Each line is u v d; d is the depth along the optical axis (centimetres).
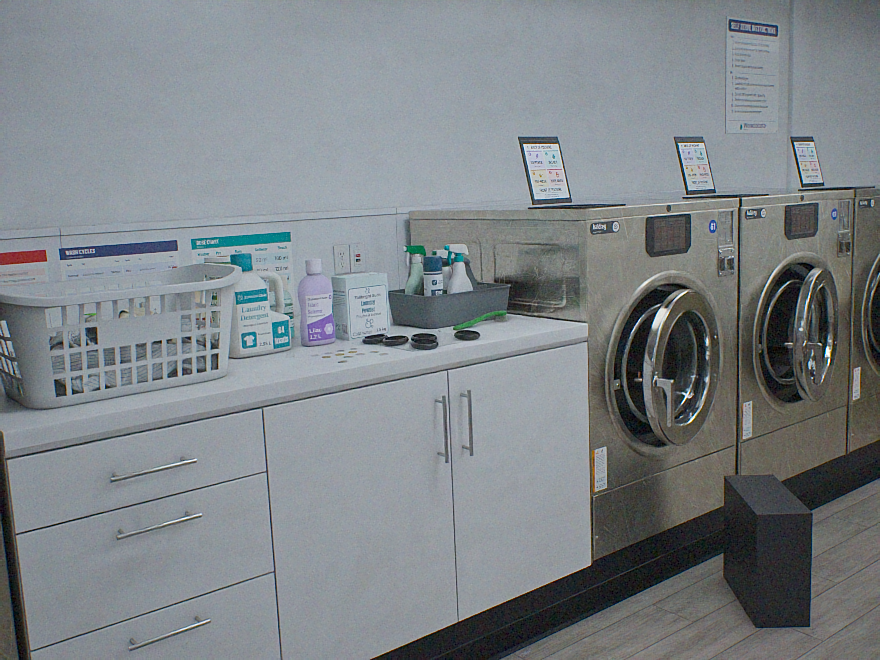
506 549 283.1
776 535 294.2
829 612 308.0
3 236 278.7
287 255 341.4
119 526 205.0
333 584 243.3
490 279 334.3
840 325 401.2
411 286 310.5
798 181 590.9
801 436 390.7
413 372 253.2
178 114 332.2
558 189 324.1
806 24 578.7
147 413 206.1
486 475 274.6
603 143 476.2
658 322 304.2
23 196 302.0
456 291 306.2
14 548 193.8
